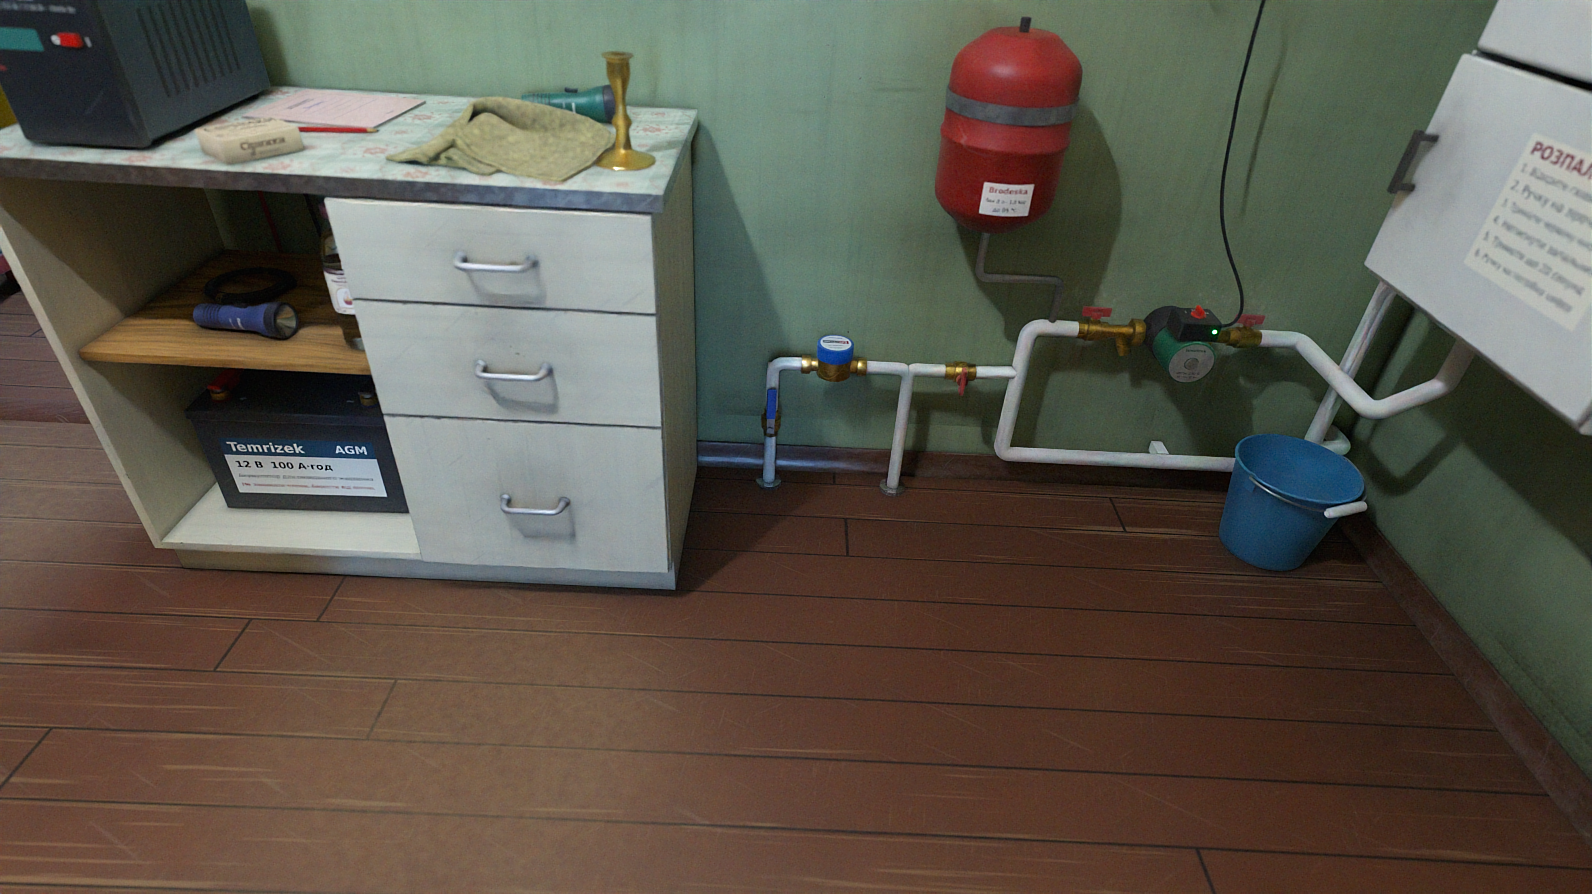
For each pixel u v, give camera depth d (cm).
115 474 179.1
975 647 150.8
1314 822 126.4
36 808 119.5
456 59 145.1
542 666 143.1
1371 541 174.7
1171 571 169.4
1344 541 179.5
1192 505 187.1
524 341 123.3
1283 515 161.4
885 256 163.7
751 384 180.8
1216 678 147.7
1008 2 138.5
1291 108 147.1
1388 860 122.2
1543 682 136.4
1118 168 153.4
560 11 140.6
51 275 125.2
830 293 168.4
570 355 124.5
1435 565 159.3
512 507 141.2
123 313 138.9
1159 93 146.0
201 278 152.3
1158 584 166.2
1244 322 163.2
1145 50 142.2
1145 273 164.7
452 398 129.2
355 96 141.0
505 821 120.6
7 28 106.2
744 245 163.0
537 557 147.6
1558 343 101.7
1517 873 121.6
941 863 118.5
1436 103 146.3
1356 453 182.2
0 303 236.7
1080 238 161.0
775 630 151.9
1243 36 140.8
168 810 120.0
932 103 147.6
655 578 157.4
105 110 111.6
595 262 116.1
